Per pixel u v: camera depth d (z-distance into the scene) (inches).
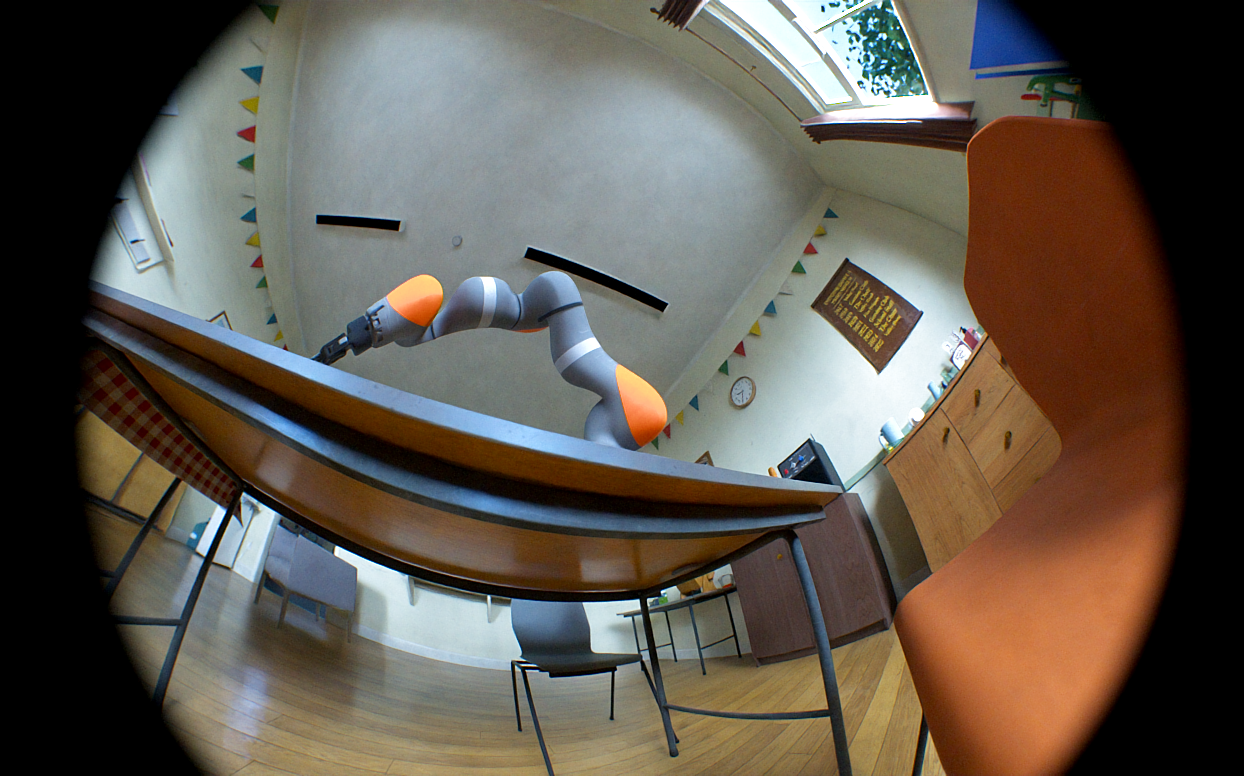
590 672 24.59
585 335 27.65
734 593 74.87
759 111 41.20
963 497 16.14
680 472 9.61
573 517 8.30
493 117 37.31
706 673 48.48
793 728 10.25
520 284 90.43
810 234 74.62
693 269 97.01
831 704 5.99
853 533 36.57
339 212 33.47
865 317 54.71
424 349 98.07
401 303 14.56
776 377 85.88
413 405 5.72
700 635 78.27
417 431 6.08
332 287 54.19
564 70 28.64
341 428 4.90
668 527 9.89
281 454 4.78
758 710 18.38
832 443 61.99
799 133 40.81
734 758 8.73
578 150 56.26
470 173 51.82
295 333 51.14
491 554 14.48
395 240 57.87
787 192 69.78
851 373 59.48
